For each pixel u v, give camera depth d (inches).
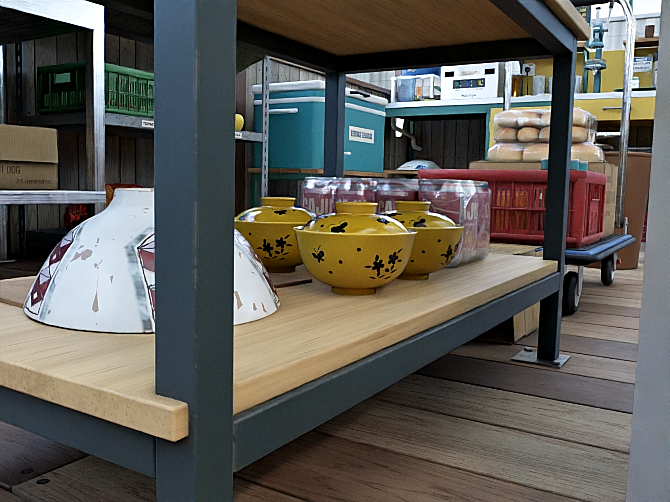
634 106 140.73
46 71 85.08
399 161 194.64
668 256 17.78
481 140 186.41
